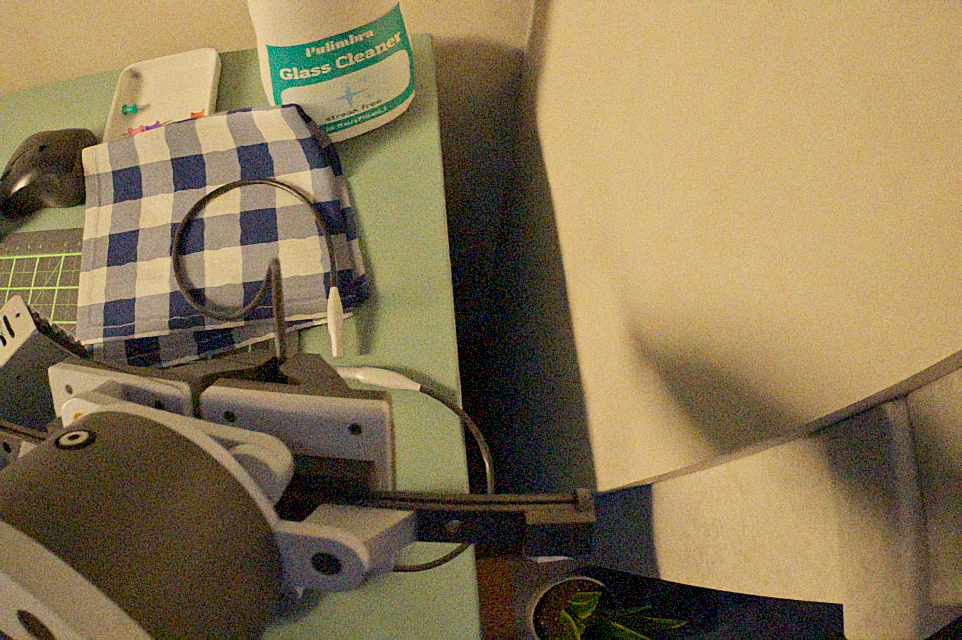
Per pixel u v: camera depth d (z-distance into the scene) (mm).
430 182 380
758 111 146
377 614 253
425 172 384
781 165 137
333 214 360
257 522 90
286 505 111
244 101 414
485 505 111
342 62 333
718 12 161
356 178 381
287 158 373
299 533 94
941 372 105
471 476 1022
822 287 121
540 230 490
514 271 659
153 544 65
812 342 125
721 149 171
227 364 172
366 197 374
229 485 90
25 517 54
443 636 248
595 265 328
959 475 102
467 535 110
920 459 120
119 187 366
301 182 373
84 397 103
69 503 61
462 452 299
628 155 260
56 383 121
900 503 119
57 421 117
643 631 755
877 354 99
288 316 327
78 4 387
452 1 446
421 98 415
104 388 114
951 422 110
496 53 502
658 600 736
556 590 809
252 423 119
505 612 891
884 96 93
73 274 340
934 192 81
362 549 96
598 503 489
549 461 490
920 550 109
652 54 219
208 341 320
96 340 313
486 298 1000
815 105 119
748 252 158
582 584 813
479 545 956
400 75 368
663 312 228
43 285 335
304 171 374
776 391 141
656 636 705
